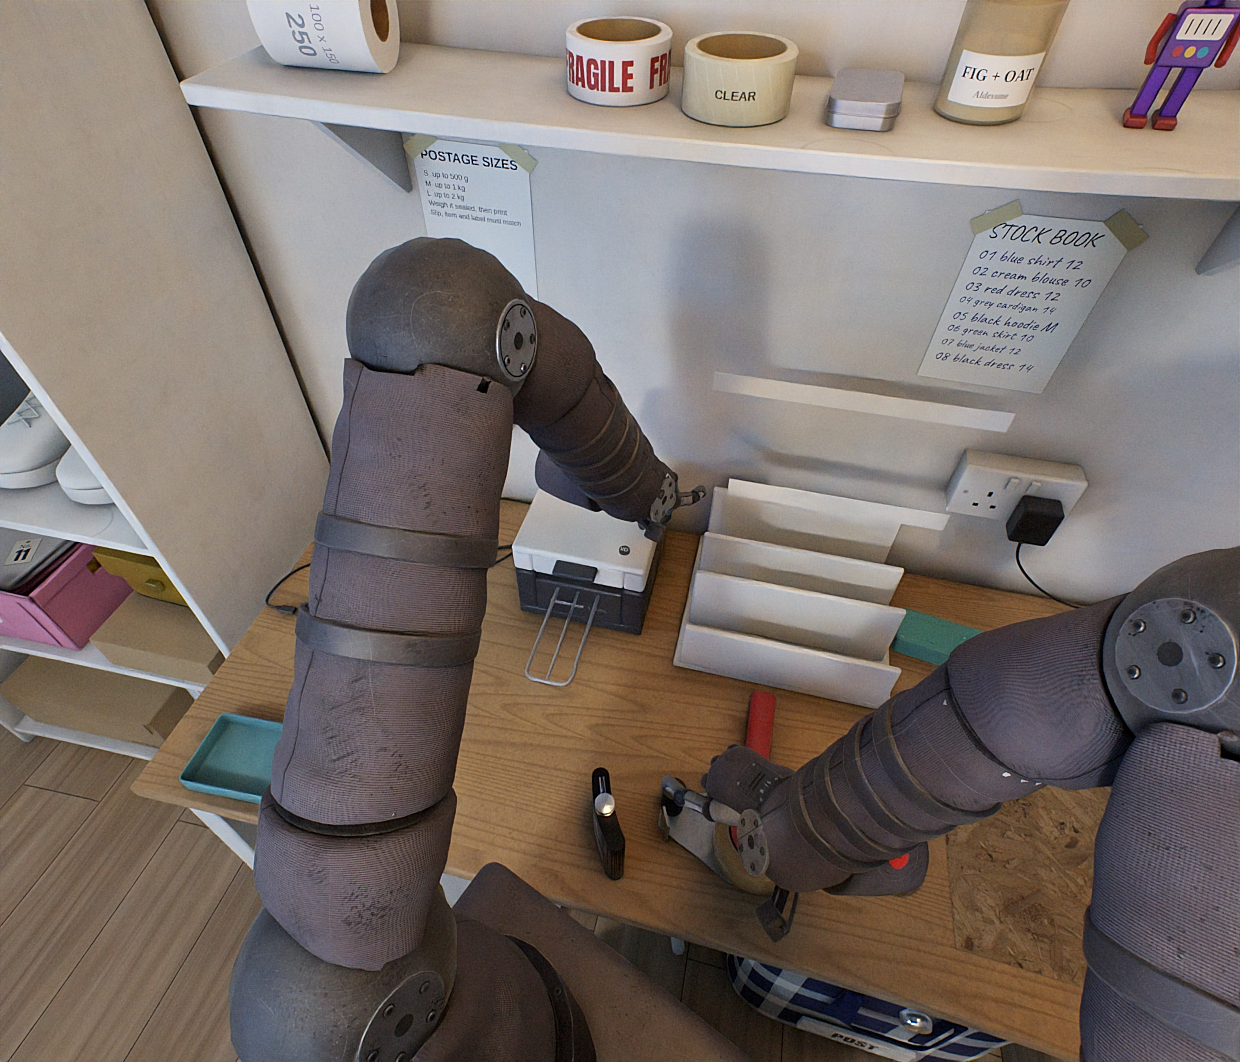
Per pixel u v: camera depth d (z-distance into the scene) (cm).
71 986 142.0
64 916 149.9
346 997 35.7
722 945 80.1
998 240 79.8
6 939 147.6
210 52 86.7
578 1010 52.3
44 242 76.1
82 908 150.8
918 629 105.3
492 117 64.7
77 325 80.7
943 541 112.3
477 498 37.1
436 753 37.1
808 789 49.3
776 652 95.7
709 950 144.9
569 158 84.6
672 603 112.0
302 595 112.7
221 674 103.0
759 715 94.2
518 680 102.5
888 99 61.6
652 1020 53.5
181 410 96.6
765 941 80.3
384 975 36.7
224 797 91.0
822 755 49.1
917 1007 77.3
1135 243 77.2
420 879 36.7
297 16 67.4
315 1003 35.5
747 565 106.8
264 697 100.5
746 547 104.1
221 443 104.7
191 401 97.9
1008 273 82.0
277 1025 35.4
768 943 80.2
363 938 35.5
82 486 100.1
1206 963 24.7
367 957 35.9
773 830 52.3
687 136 61.9
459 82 71.2
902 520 86.2
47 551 137.4
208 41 85.9
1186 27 57.6
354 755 35.0
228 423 105.4
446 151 87.5
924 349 90.8
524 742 96.0
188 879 154.0
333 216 97.7
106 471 87.3
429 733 36.4
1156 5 64.7
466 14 77.0
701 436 109.1
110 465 87.7
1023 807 90.8
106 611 137.4
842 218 82.1
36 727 170.2
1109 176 56.4
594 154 83.6
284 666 103.9
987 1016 76.3
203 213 94.7
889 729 42.2
